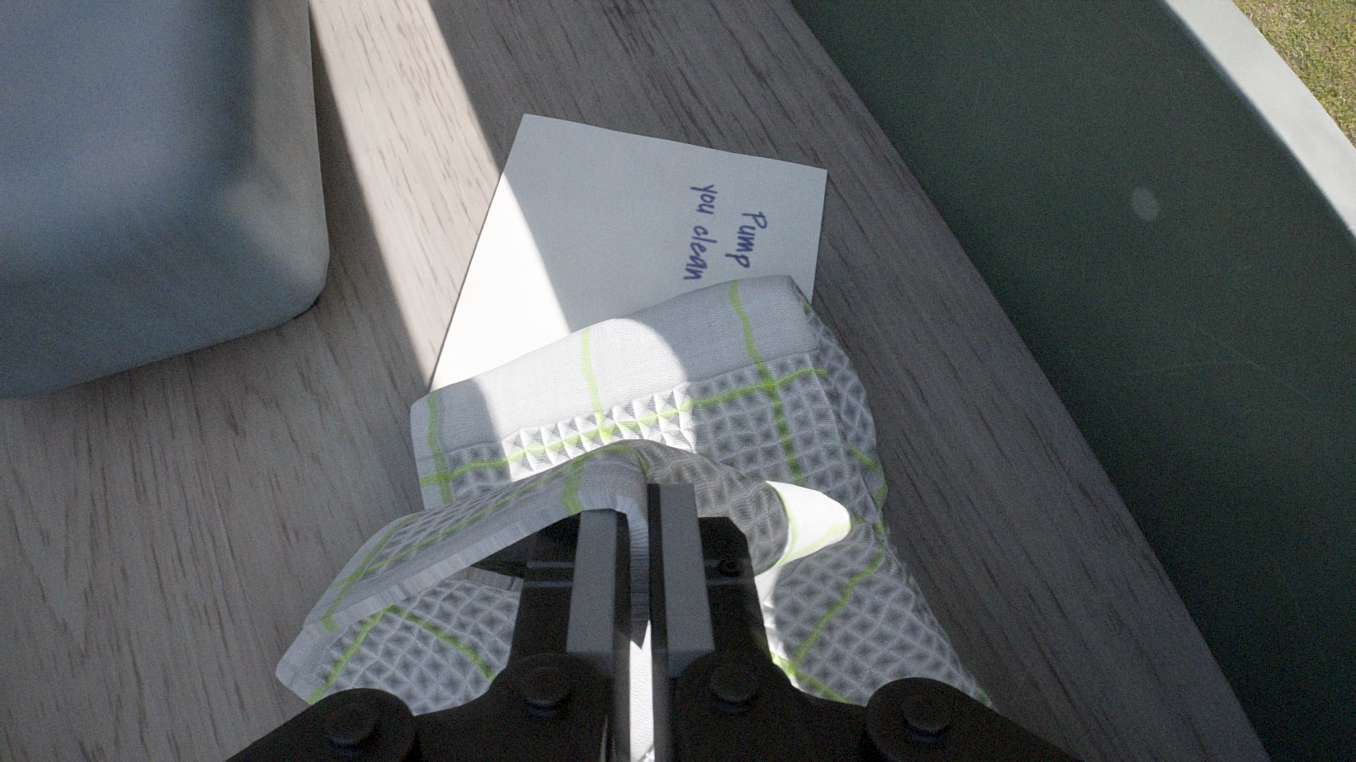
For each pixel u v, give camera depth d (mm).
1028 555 209
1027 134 201
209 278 166
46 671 169
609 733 72
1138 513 211
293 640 184
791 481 201
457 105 264
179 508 196
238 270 170
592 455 116
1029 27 184
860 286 244
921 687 73
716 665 76
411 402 217
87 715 166
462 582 174
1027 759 63
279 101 187
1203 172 151
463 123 261
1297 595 159
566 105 267
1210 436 174
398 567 114
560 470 117
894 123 261
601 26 284
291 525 198
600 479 107
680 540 99
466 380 208
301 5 232
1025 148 204
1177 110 152
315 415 212
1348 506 139
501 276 235
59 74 145
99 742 164
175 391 211
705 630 82
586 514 103
